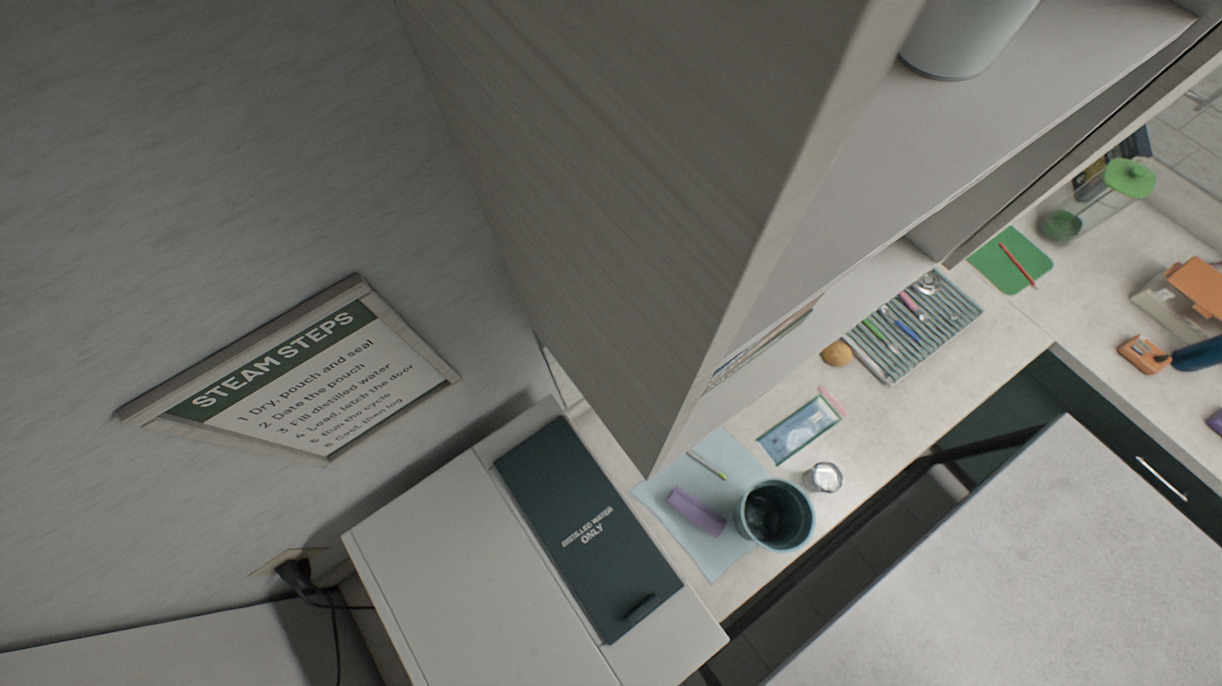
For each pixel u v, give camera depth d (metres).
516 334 0.720
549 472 0.817
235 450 0.533
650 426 0.390
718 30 0.092
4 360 0.314
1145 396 1.237
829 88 0.080
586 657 0.728
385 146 0.356
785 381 1.285
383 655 1.093
